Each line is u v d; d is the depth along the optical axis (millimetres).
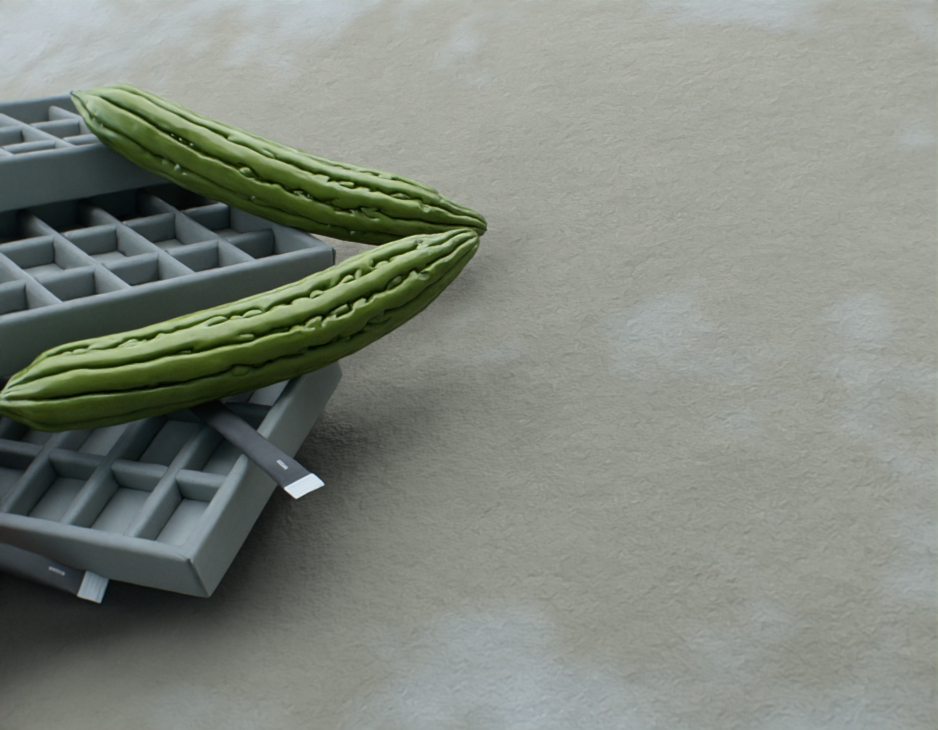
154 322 538
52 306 507
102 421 495
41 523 486
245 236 600
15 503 508
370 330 514
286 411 512
